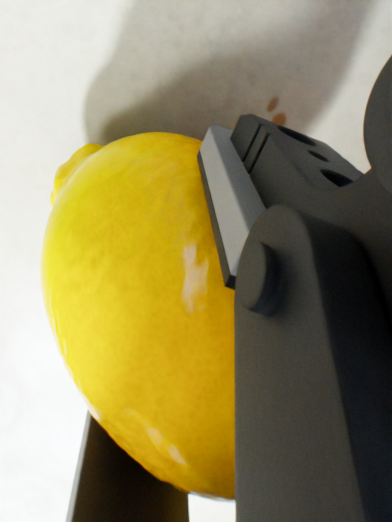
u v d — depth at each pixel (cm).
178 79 10.7
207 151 6.2
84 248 6.2
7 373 12.9
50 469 13.3
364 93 10.2
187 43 10.6
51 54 11.0
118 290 5.4
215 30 10.4
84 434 7.1
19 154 11.6
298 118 10.5
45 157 11.5
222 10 10.3
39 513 13.6
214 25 10.4
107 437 6.9
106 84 11.0
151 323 5.1
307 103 10.4
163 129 11.0
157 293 5.2
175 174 6.6
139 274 5.4
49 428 13.0
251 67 10.5
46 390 12.8
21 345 12.6
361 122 10.4
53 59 11.0
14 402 13.0
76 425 12.9
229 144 6.1
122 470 6.5
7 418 13.2
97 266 5.8
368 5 9.9
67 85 11.1
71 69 11.0
